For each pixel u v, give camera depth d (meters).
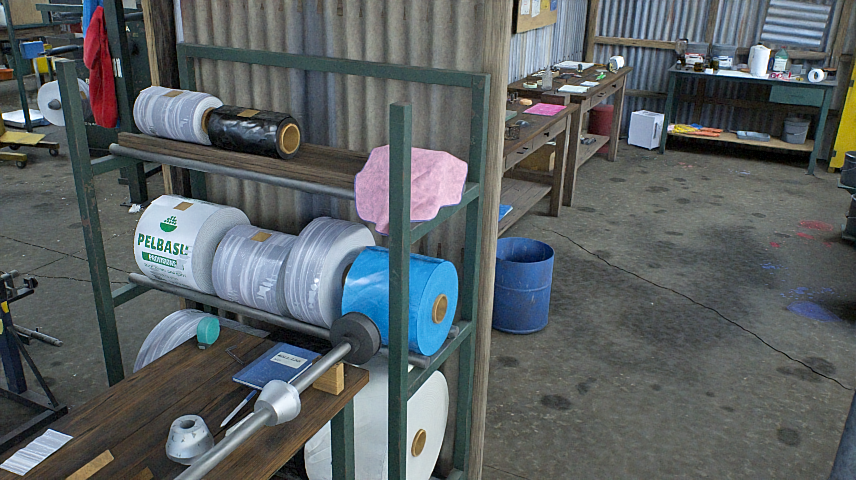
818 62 6.712
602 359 3.482
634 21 7.309
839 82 6.682
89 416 1.604
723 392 3.243
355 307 2.037
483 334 2.393
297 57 2.276
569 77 5.778
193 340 1.916
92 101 5.014
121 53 4.927
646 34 7.307
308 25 2.306
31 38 9.297
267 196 2.634
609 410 3.099
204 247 2.310
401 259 1.759
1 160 6.329
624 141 7.414
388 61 2.217
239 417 1.612
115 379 2.480
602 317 3.877
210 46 2.438
